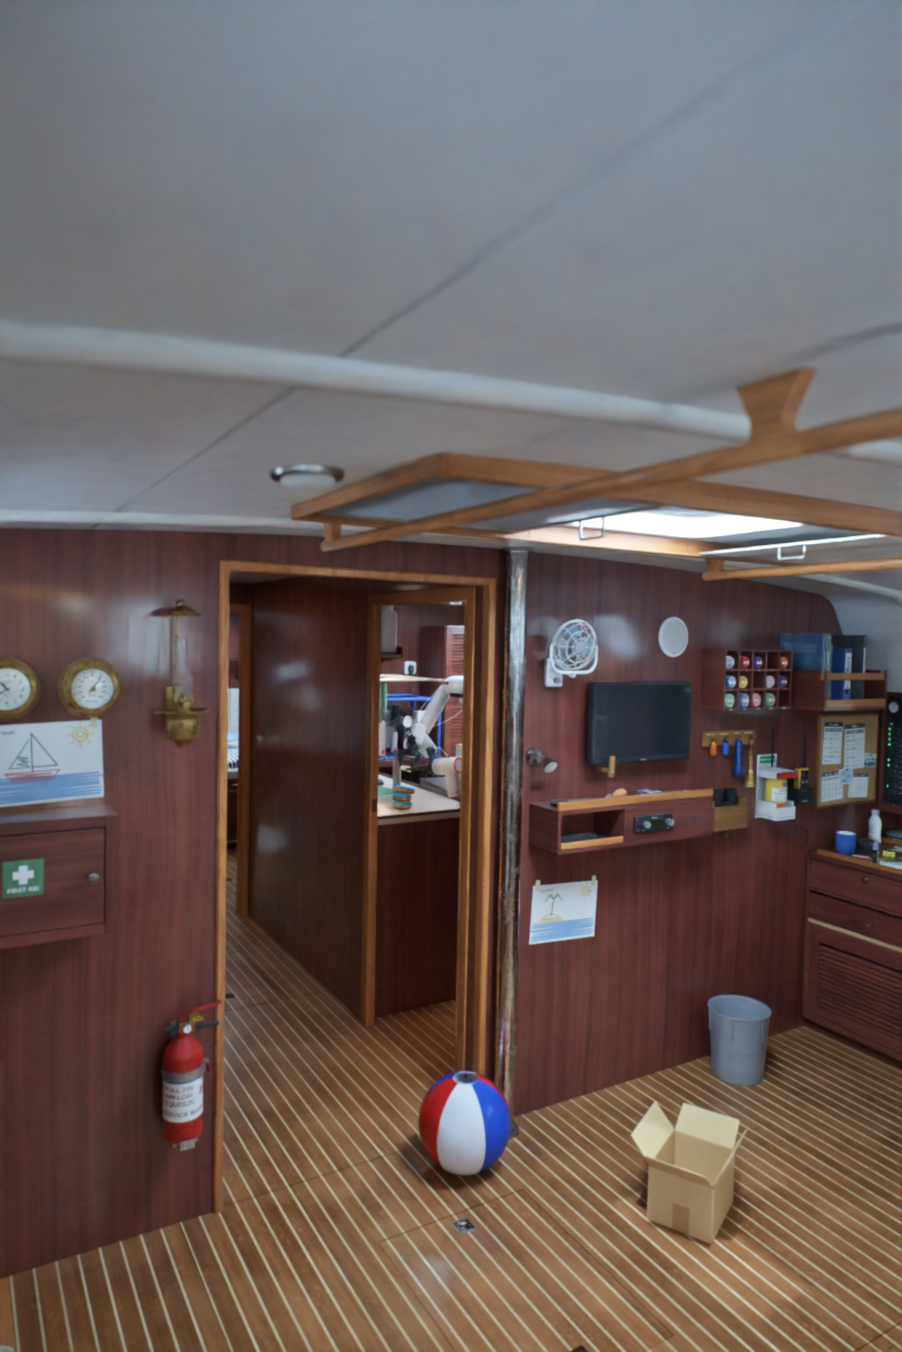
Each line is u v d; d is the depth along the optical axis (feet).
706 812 10.793
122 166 1.565
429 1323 7.086
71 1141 7.714
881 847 13.020
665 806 10.433
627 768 10.838
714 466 3.388
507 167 1.629
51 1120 7.622
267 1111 10.198
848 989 12.138
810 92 1.423
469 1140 8.695
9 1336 5.472
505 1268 7.728
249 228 1.839
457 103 1.416
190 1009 8.198
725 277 2.212
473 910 9.981
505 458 4.663
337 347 2.686
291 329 2.501
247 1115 10.104
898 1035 11.500
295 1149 9.453
